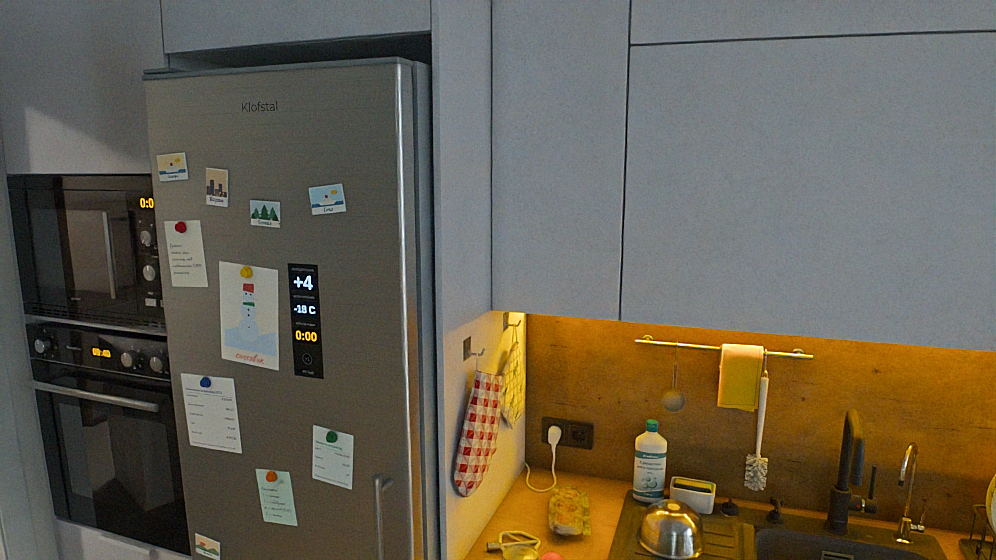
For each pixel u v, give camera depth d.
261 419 1.293
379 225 1.121
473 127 1.326
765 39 1.224
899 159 1.167
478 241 1.396
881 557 1.453
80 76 1.450
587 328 1.738
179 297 1.312
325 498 1.273
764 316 1.298
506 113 1.406
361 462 1.226
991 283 1.150
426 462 1.262
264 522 1.342
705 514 1.598
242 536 1.372
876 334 1.232
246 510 1.354
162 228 1.295
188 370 1.339
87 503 1.709
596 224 1.382
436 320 1.243
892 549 1.444
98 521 1.707
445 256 1.230
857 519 1.580
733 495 1.682
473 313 1.394
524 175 1.417
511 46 1.376
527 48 1.365
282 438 1.283
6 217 1.625
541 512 1.627
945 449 1.488
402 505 1.211
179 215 1.273
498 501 1.654
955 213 1.151
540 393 1.819
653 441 1.626
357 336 1.178
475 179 1.356
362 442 1.217
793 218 1.247
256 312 1.248
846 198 1.209
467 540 1.447
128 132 1.428
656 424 1.625
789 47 1.196
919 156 1.155
